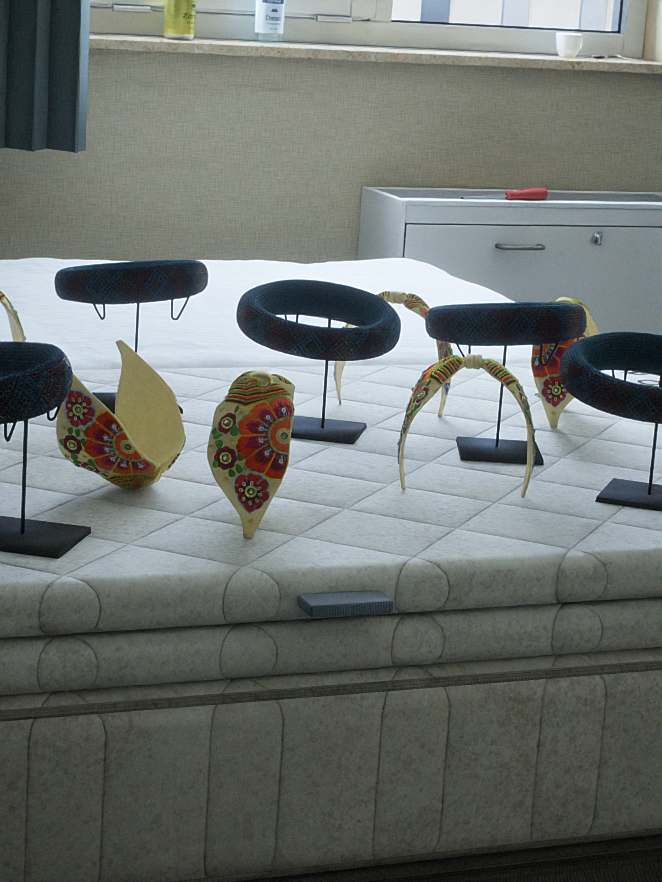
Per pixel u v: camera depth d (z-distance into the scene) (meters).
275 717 1.882
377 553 1.938
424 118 4.609
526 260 4.532
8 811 1.807
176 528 1.976
